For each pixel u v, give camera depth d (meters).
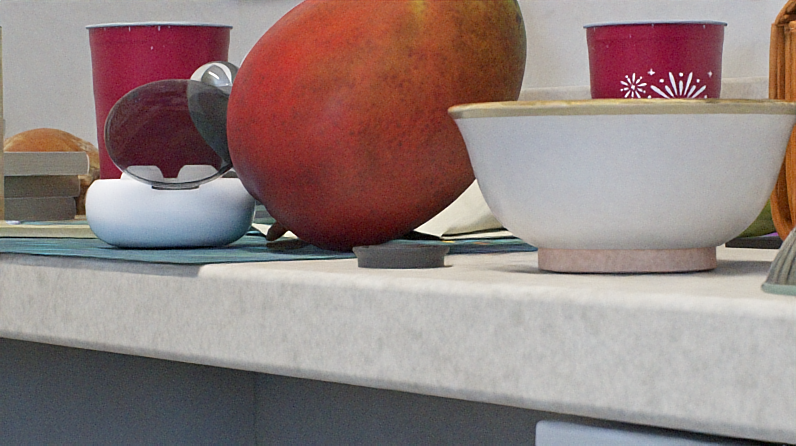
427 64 0.884
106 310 0.912
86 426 1.925
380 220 0.901
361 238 0.910
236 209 0.982
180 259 0.879
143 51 1.347
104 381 1.934
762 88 1.462
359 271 0.785
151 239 0.973
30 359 1.894
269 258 0.880
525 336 0.689
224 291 0.835
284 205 0.902
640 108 0.712
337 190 0.886
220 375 1.999
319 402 1.937
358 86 0.878
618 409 0.654
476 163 0.761
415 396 1.820
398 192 0.893
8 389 1.883
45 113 1.925
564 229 0.739
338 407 1.913
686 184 0.725
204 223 0.973
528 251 0.943
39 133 1.660
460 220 1.069
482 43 0.895
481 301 0.706
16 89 1.909
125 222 0.971
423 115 0.884
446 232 1.062
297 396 1.965
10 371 1.884
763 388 0.605
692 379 0.628
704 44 1.385
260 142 0.897
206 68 1.005
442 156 0.895
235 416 2.008
